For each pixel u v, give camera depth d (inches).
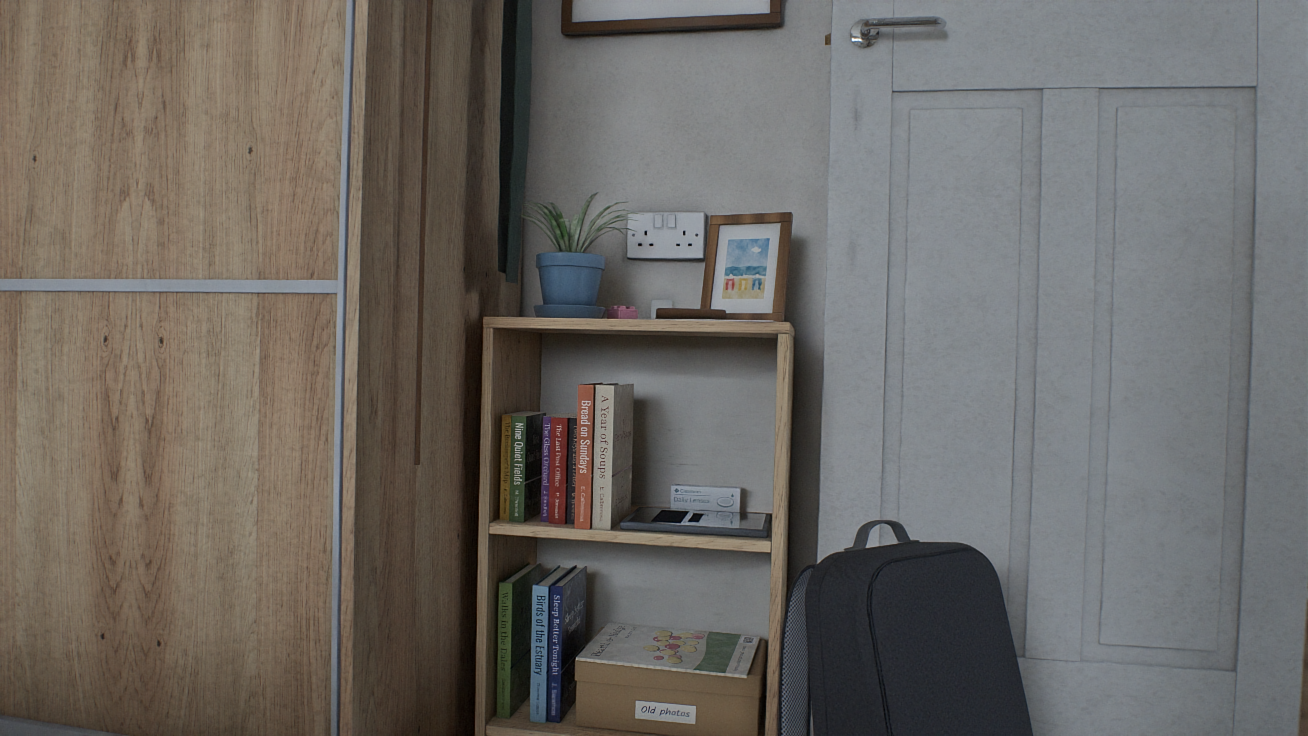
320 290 47.36
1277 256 55.14
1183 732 56.42
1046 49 57.71
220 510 48.83
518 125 57.13
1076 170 57.44
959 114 58.96
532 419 59.40
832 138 60.42
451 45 54.11
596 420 56.60
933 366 59.44
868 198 60.00
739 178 65.54
